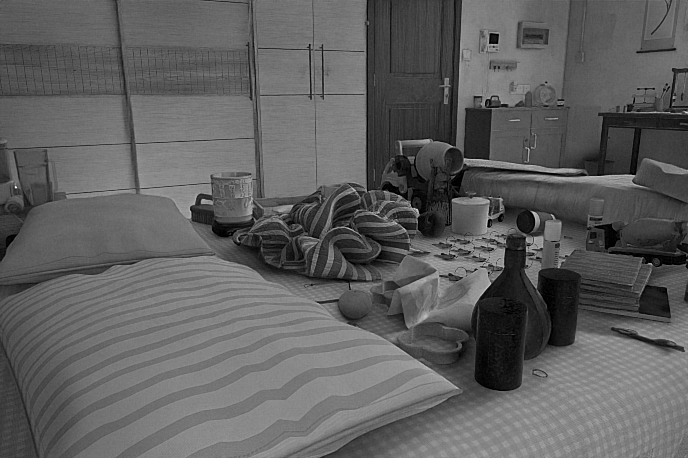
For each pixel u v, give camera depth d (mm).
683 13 4533
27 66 2942
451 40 4893
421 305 938
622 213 1446
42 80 2987
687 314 976
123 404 508
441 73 4924
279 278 1197
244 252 1392
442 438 626
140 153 3279
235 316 668
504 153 5020
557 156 5362
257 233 1268
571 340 861
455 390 622
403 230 1228
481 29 5024
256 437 503
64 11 2968
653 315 941
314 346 616
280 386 556
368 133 4675
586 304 986
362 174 4025
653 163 1434
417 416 674
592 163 5097
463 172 1766
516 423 658
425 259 1318
